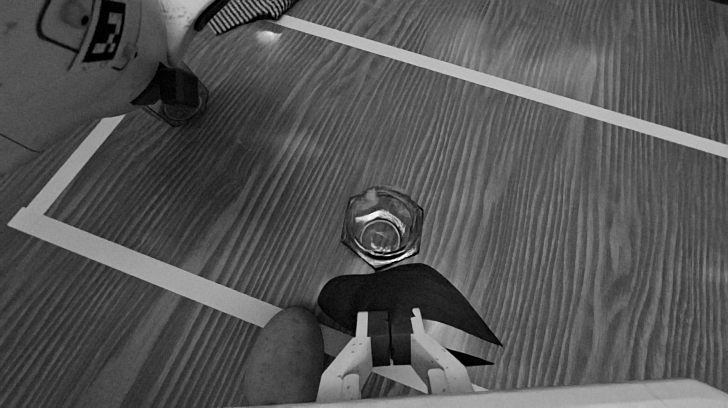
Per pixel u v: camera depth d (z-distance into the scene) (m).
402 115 0.346
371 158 0.323
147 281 0.266
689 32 0.423
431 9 0.415
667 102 0.373
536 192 0.318
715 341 0.270
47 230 0.279
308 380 0.204
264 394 0.194
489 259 0.288
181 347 0.249
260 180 0.308
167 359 0.245
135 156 0.311
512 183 0.320
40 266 0.267
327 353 0.252
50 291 0.260
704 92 0.382
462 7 0.420
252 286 0.269
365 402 0.072
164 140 0.320
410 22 0.404
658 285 0.287
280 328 0.211
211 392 0.238
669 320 0.275
